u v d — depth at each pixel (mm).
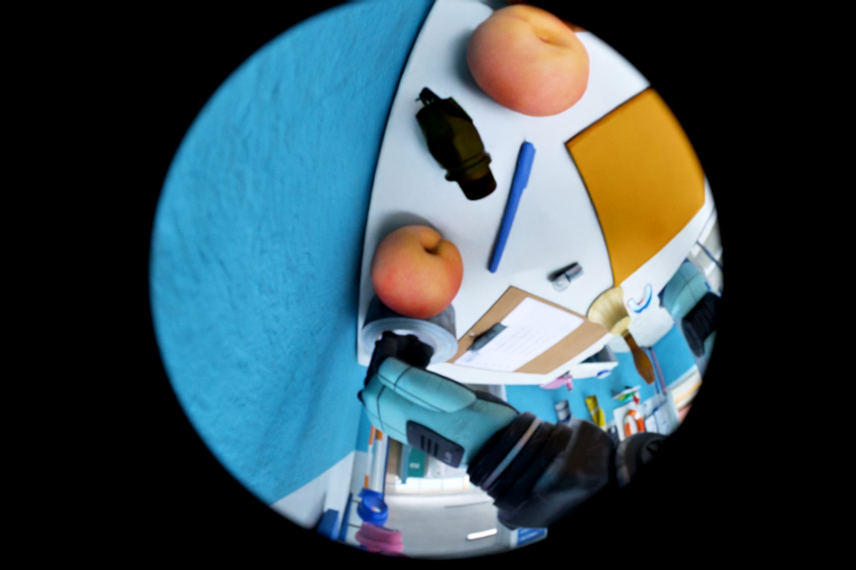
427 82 107
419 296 145
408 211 182
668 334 2209
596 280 230
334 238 130
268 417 60
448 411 96
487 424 86
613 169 126
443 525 1476
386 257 144
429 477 3731
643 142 97
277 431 66
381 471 833
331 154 82
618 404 1599
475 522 1519
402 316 204
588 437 61
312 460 119
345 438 386
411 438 102
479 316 279
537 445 67
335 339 195
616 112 89
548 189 159
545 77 53
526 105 77
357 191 148
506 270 224
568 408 1434
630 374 2088
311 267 103
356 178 134
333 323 177
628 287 238
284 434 73
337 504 237
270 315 66
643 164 112
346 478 463
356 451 889
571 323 287
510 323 284
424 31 74
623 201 144
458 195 170
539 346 335
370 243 205
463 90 110
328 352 173
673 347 1978
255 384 53
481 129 131
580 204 164
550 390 1640
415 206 178
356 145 108
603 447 51
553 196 163
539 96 66
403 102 118
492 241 200
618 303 226
